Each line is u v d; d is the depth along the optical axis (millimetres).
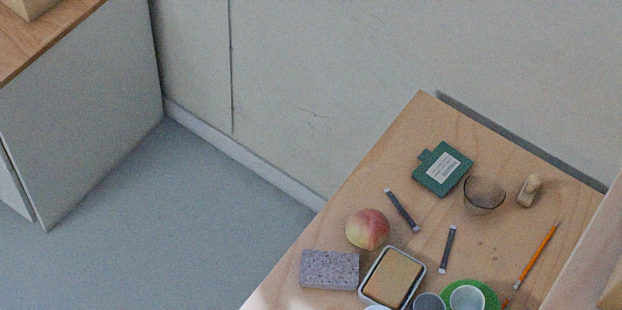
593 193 1680
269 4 2012
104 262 2498
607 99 1562
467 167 1677
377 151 1704
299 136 2380
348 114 2142
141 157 2713
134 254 2518
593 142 1666
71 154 2406
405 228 1608
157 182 2664
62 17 2060
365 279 1517
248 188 2673
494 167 1700
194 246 2546
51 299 2422
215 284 2481
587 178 1753
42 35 2024
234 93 2436
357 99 2069
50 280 2455
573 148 1714
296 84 2193
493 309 1491
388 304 1485
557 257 1594
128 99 2517
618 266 647
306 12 1944
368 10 1803
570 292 656
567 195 1674
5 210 2574
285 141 2453
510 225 1627
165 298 2446
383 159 1694
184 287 2469
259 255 2543
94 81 2301
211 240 2561
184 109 2709
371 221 1527
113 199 2619
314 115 2248
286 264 1549
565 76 1586
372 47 1885
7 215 2565
